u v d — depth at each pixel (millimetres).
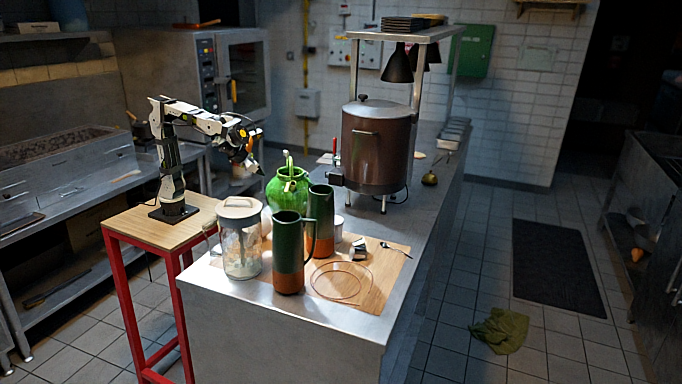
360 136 1596
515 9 3667
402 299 1251
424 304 2209
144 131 2798
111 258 1639
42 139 2342
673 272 1868
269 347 1271
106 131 2541
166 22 3421
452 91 3031
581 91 5267
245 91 3641
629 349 2305
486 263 3033
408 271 1383
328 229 1384
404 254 1462
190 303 1337
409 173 2004
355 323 1150
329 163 2261
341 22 4290
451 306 2585
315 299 1237
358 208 1795
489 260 3070
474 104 4102
